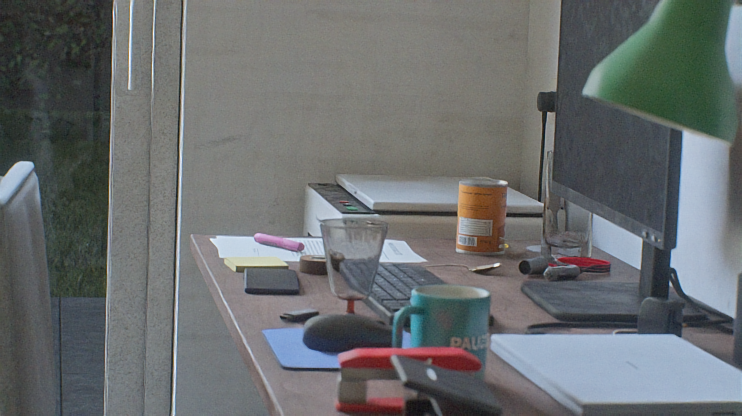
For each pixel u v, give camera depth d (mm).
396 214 2925
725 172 2372
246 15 3273
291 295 2302
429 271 2438
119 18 3324
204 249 2654
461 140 3376
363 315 2186
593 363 1873
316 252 2661
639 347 1967
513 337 1993
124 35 3330
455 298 1786
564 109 2501
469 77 3362
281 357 1907
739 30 2333
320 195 3139
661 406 1711
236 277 2421
